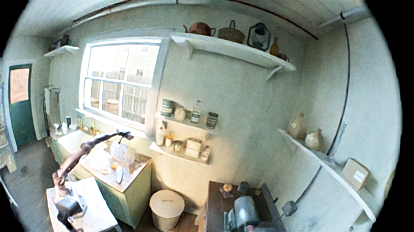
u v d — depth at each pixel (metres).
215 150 1.240
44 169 0.920
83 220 0.396
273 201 0.880
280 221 0.641
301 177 0.678
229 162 1.255
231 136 1.181
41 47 0.827
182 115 1.045
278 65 0.762
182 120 1.073
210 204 0.907
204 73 1.068
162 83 1.140
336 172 0.281
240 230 0.605
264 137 1.137
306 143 0.602
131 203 0.941
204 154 1.101
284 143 1.065
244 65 1.001
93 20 1.012
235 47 0.733
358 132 0.261
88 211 0.486
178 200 1.241
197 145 1.109
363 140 0.212
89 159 0.933
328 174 0.427
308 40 0.753
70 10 0.543
